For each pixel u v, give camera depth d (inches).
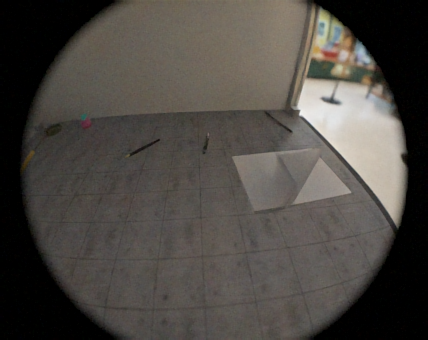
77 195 16.73
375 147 74.93
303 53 24.50
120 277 11.31
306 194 17.10
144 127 27.15
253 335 8.93
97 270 11.52
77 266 11.55
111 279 11.15
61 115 28.95
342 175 19.20
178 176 18.97
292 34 23.79
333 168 20.12
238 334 9.01
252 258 12.56
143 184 18.05
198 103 30.58
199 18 21.82
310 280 11.21
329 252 12.65
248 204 16.24
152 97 29.06
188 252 12.89
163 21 21.62
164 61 25.37
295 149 22.92
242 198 16.76
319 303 10.01
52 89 25.35
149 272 11.71
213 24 22.50
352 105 115.57
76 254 12.24
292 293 10.66
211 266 12.14
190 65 26.17
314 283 11.03
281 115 30.74
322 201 16.44
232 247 13.21
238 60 26.20
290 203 16.00
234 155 21.84
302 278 11.35
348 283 10.72
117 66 24.96
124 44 22.98
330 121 93.13
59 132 26.75
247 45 24.74
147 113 30.96
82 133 26.17
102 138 24.87
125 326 9.01
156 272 11.73
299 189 16.09
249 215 15.35
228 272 11.83
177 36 23.18
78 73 24.61
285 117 30.16
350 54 90.12
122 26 21.25
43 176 18.71
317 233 13.93
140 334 8.76
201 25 22.47
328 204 16.15
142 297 10.46
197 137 24.95
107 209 15.61
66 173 19.17
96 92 27.22
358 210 15.50
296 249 12.98
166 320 9.53
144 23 21.46
